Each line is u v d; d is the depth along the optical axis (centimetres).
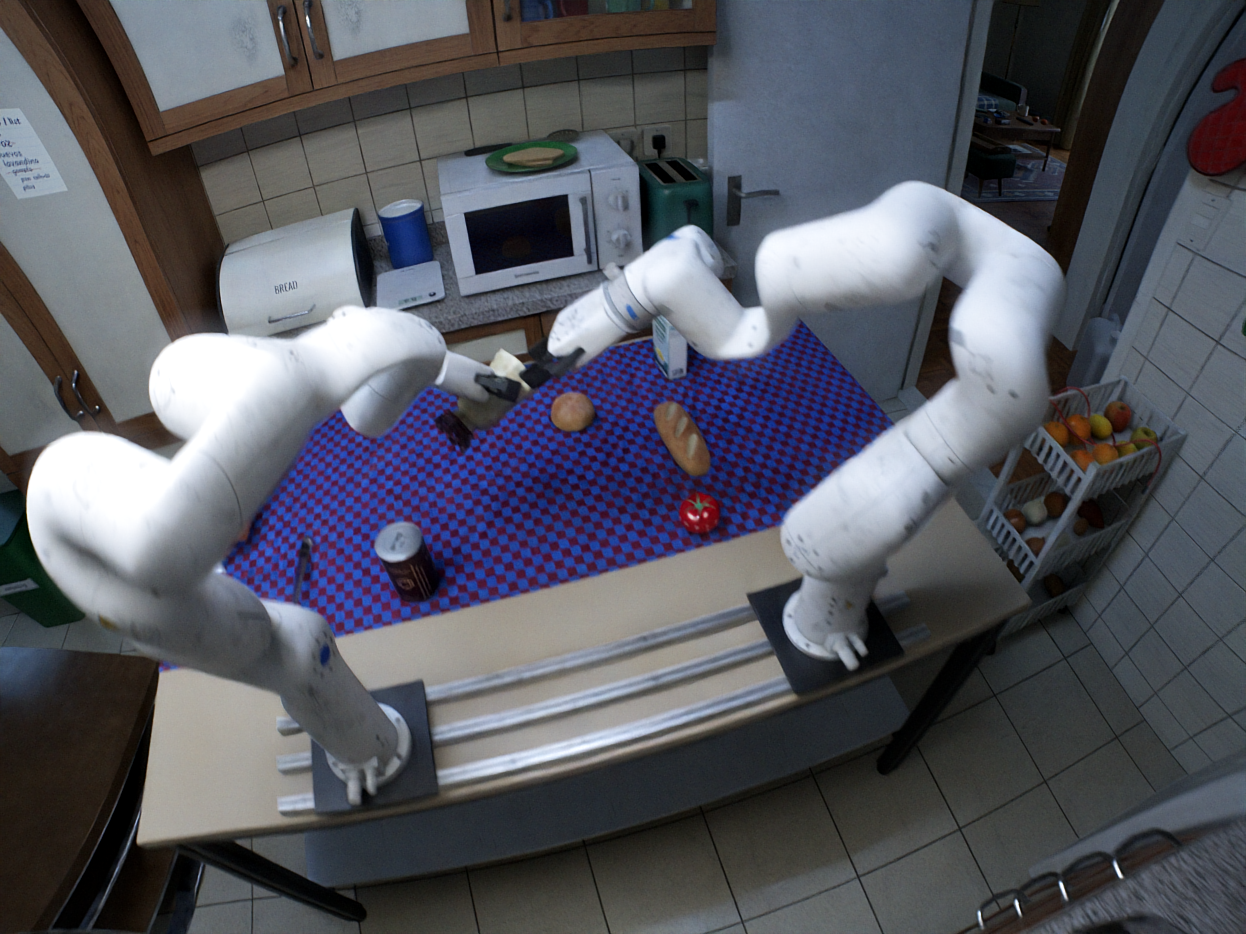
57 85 89.1
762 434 126.5
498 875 138.3
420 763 80.0
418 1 110.1
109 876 105.9
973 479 222.7
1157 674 142.8
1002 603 94.7
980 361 45.6
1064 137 529.2
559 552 108.4
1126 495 148.8
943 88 168.2
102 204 104.5
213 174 143.7
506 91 154.3
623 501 115.9
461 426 93.8
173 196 125.8
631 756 84.3
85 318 118.1
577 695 87.5
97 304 117.3
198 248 139.2
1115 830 95.1
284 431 42.5
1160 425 133.1
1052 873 87.0
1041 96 558.6
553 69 153.4
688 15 125.5
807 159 173.9
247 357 41.2
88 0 91.4
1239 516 114.7
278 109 115.8
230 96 109.9
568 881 137.1
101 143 96.9
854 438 124.4
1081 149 248.6
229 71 107.0
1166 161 207.7
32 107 90.4
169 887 130.1
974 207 51.9
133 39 97.0
